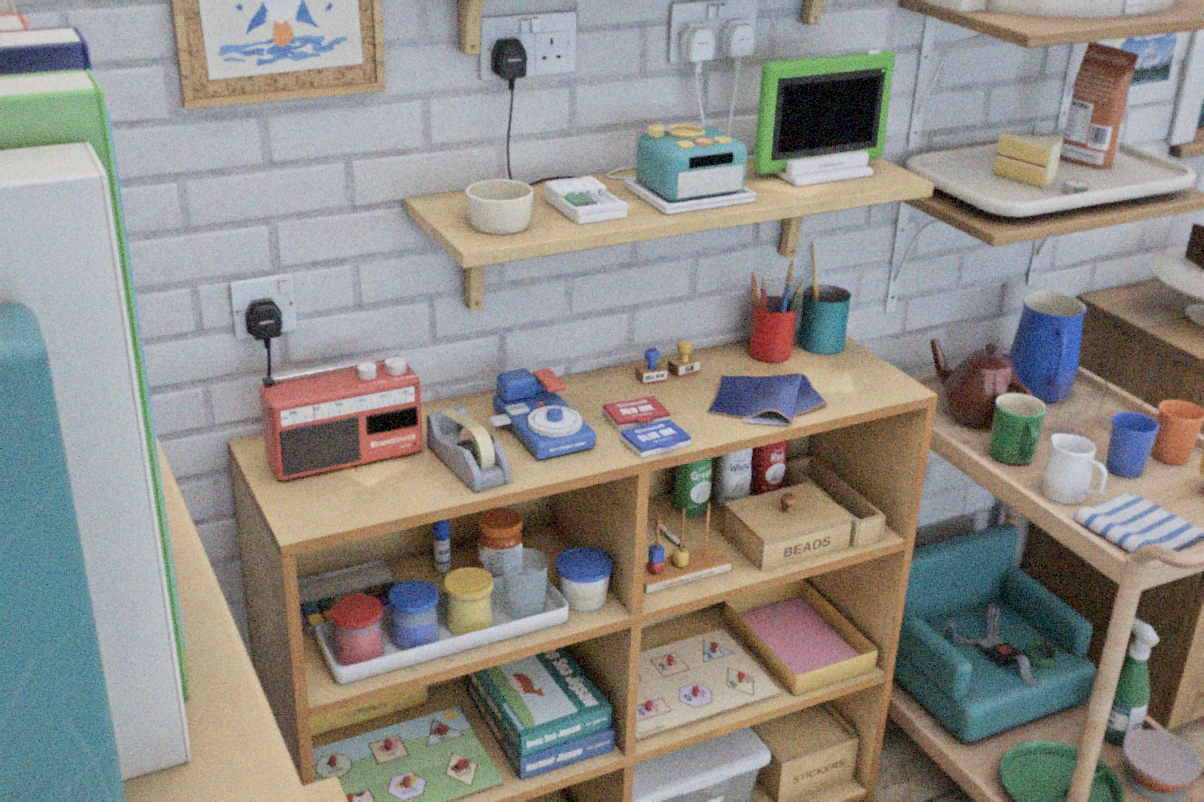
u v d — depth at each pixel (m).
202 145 1.765
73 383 0.279
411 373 1.889
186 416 1.916
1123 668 2.477
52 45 0.312
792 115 1.992
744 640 2.457
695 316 2.248
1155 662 2.636
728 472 2.311
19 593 0.261
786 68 1.954
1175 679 2.601
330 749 2.175
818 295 2.303
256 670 2.115
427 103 1.880
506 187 1.855
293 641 1.797
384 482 1.869
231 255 1.846
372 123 1.854
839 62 1.991
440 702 2.297
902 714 2.561
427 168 1.920
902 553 2.285
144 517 0.299
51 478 0.254
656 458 1.948
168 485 0.447
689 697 2.311
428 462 1.920
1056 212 2.155
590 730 2.171
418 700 2.285
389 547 2.164
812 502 2.255
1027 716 2.536
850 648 2.445
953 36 2.238
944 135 2.323
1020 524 2.877
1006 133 2.204
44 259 0.266
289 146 1.816
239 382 1.932
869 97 2.041
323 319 1.948
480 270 1.994
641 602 2.056
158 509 0.327
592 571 2.047
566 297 2.120
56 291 0.269
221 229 1.826
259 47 1.729
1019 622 2.691
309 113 1.810
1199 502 2.174
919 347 2.515
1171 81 2.508
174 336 1.861
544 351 2.144
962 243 2.448
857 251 2.346
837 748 2.492
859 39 2.158
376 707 2.252
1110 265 2.653
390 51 1.823
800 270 2.306
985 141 2.368
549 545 2.225
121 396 0.285
